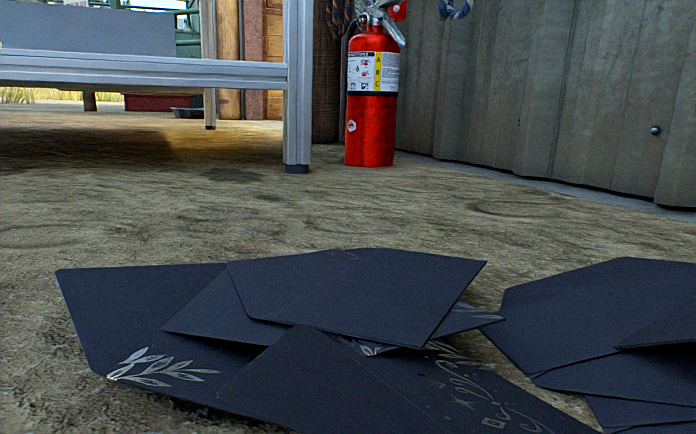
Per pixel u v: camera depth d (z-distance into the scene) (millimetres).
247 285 336
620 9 834
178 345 268
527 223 650
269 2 3518
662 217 705
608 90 862
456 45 1219
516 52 1054
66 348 304
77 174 963
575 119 923
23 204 692
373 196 813
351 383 210
